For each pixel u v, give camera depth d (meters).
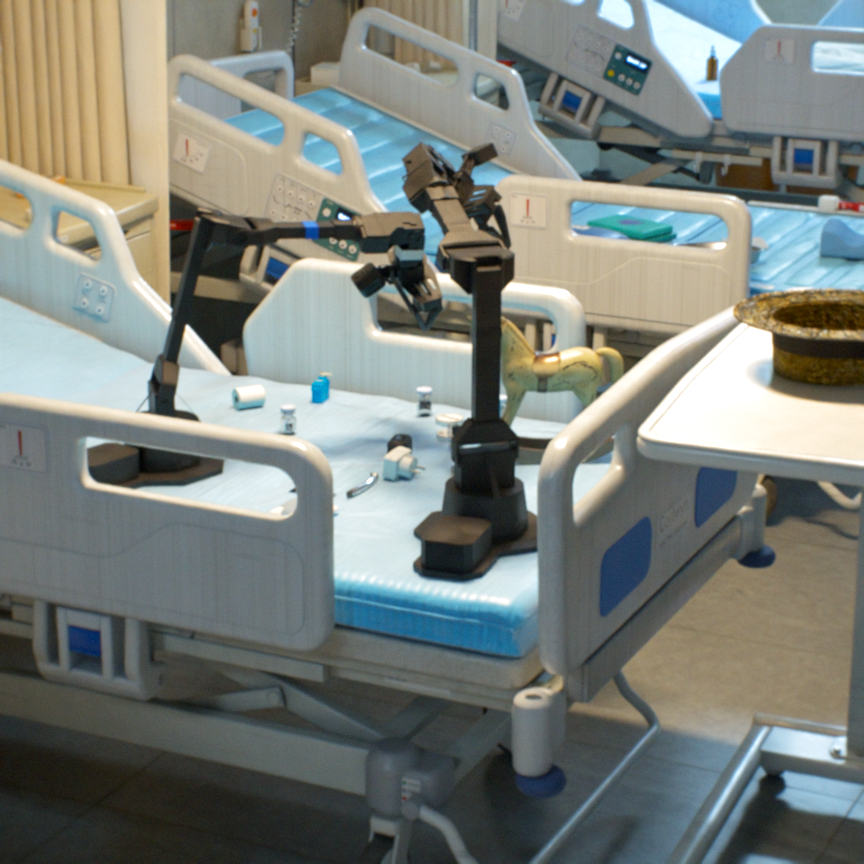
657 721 4.083
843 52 7.240
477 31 6.285
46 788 4.068
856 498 5.227
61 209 4.501
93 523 3.443
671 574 3.618
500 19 7.062
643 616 3.518
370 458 3.882
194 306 6.417
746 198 7.689
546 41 7.016
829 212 5.777
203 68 5.417
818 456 3.041
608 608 3.359
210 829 3.924
